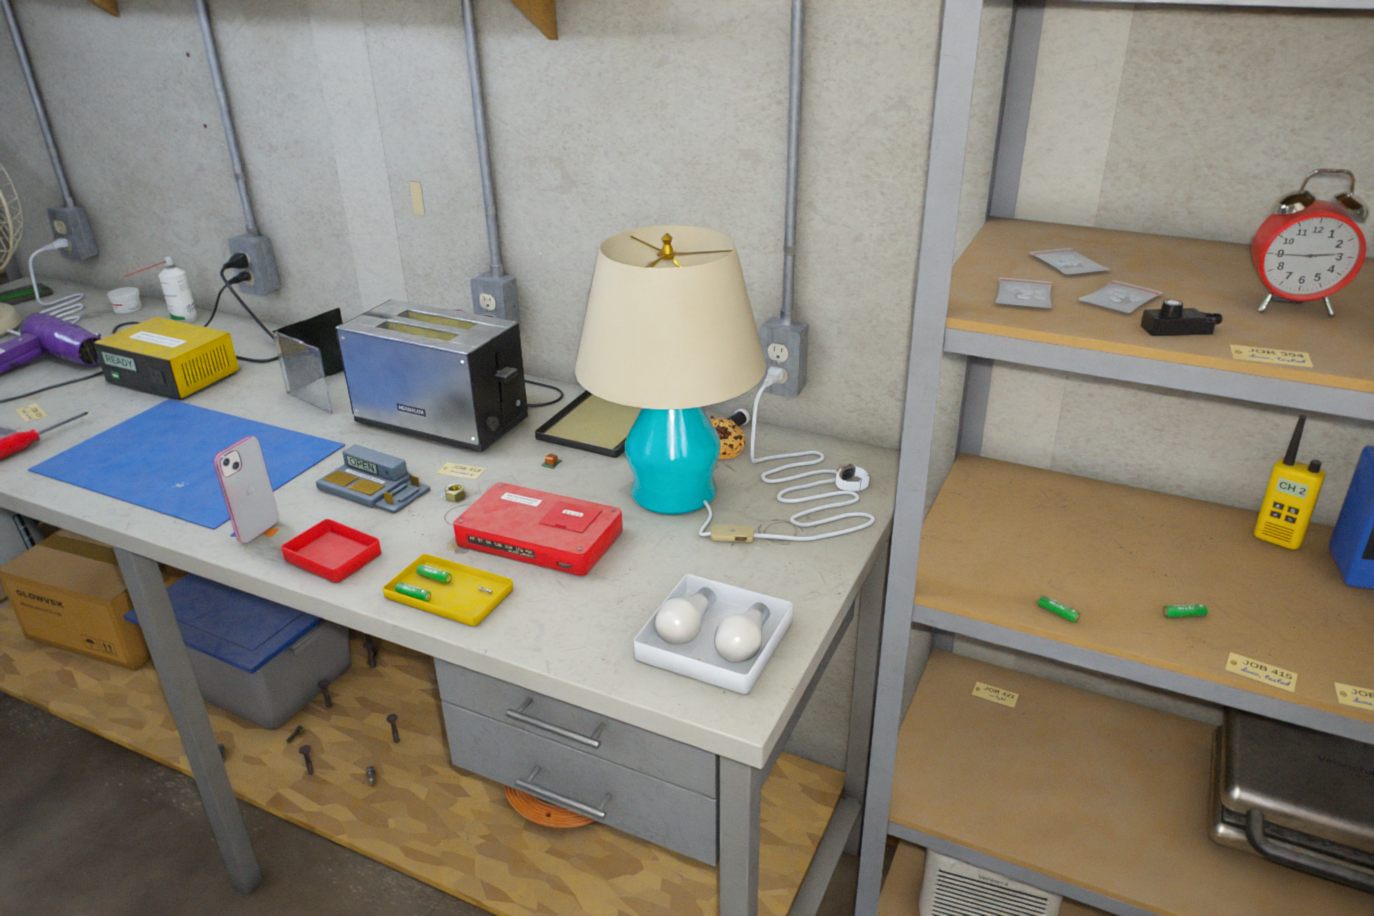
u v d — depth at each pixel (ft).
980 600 4.264
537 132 5.598
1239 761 4.683
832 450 5.514
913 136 4.727
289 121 6.342
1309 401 3.277
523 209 5.870
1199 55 4.093
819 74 4.787
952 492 5.000
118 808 7.247
